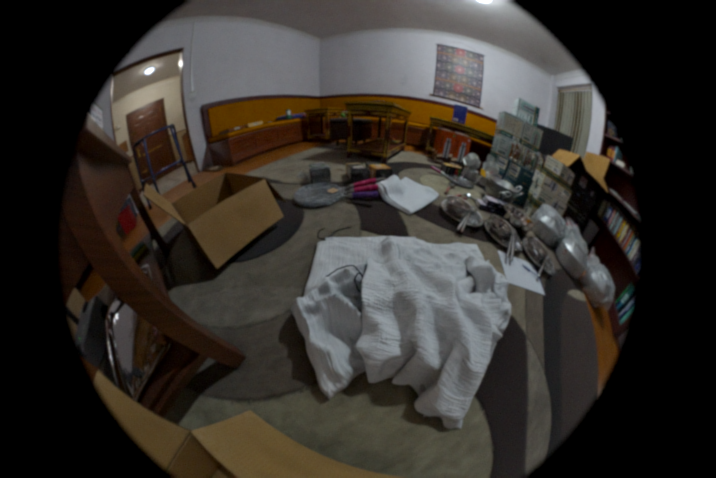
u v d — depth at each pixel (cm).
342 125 192.5
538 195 81.4
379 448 18.3
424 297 33.5
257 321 41.1
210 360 29.6
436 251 59.9
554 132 92.4
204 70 95.7
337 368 27.7
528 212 97.8
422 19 95.2
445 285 33.4
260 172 137.2
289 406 25.5
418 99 246.9
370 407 26.4
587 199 47.5
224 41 81.1
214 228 48.3
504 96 151.9
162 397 9.7
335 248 59.0
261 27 103.3
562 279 46.1
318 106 335.0
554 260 57.9
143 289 10.4
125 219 66.7
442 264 52.1
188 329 17.6
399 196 93.8
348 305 33.4
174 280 46.7
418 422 22.3
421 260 52.5
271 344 36.7
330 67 267.5
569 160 55.0
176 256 56.7
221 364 29.7
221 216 50.4
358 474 10.7
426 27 117.5
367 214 82.2
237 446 9.0
